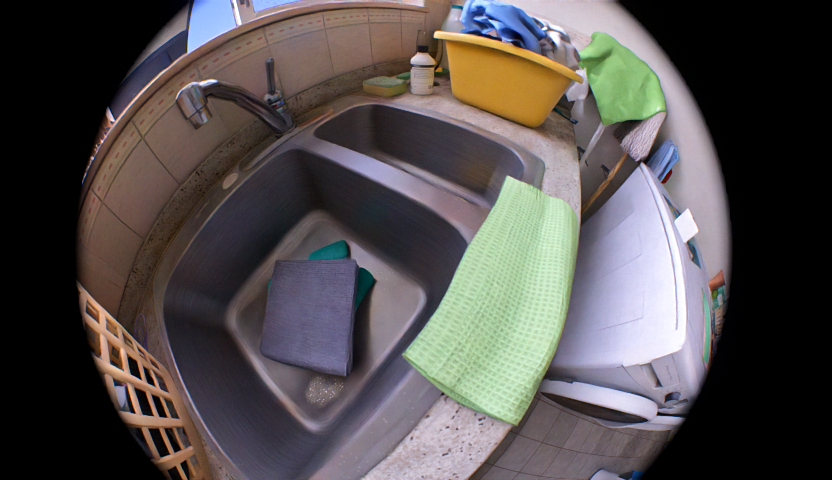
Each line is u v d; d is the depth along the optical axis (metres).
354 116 0.377
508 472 0.516
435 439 0.108
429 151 0.389
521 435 0.647
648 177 0.248
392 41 0.378
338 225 0.425
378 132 0.427
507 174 0.303
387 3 0.234
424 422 0.116
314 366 0.255
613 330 0.269
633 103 0.174
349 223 0.398
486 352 0.135
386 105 0.350
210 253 0.247
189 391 0.101
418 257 0.311
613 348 0.238
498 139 0.280
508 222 0.193
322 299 0.304
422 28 0.396
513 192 0.213
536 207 0.200
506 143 0.275
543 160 0.262
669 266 0.139
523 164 0.252
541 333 0.120
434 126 0.330
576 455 0.430
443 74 0.472
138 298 0.132
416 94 0.385
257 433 0.143
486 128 0.301
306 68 0.281
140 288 0.139
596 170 0.556
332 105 0.370
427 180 0.433
